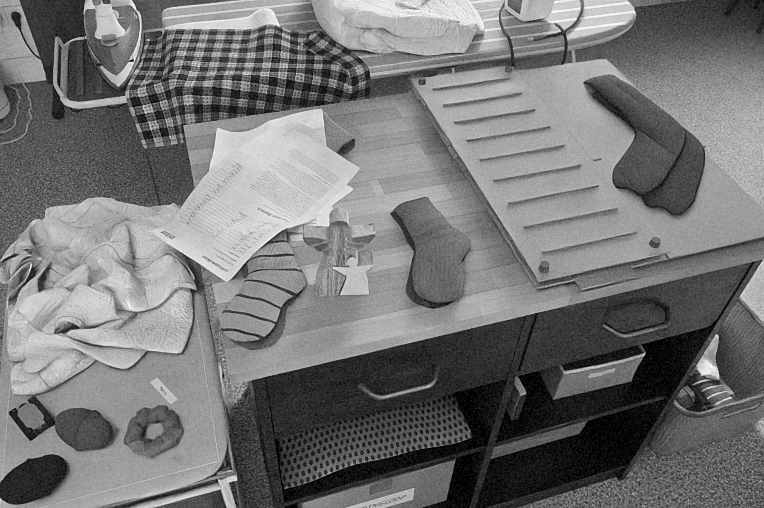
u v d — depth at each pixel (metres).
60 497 0.982
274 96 1.378
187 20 1.523
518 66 3.183
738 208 1.151
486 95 1.347
